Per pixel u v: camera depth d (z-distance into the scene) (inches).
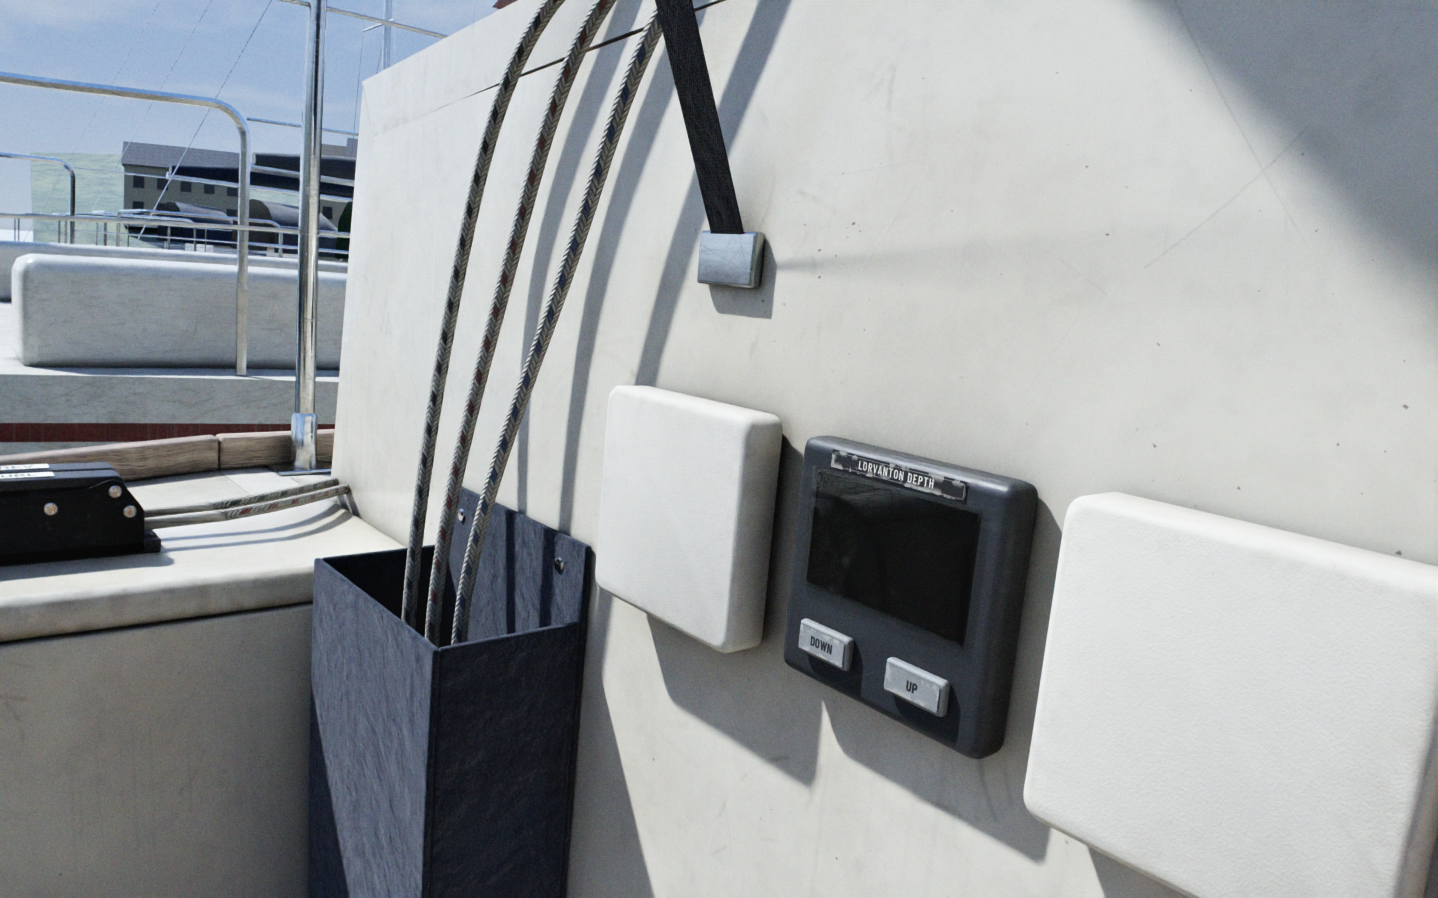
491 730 23.45
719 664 20.83
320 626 27.70
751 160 19.48
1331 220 11.70
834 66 17.73
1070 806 13.39
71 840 25.87
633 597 21.07
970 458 15.82
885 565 16.18
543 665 24.06
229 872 28.68
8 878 24.99
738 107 19.71
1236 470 12.72
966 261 15.74
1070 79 14.26
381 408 34.33
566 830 25.51
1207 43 12.73
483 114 27.84
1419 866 10.51
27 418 83.92
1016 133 14.98
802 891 19.18
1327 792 10.87
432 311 30.92
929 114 16.19
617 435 21.31
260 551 30.64
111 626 26.34
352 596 25.73
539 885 25.26
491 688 23.22
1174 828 12.28
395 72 32.32
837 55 17.66
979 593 14.85
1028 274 14.91
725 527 18.65
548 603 25.72
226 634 28.18
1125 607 12.69
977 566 14.86
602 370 23.81
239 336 93.25
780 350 19.04
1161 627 12.34
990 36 15.25
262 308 99.76
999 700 15.06
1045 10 14.51
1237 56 12.44
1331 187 11.68
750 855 20.31
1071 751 13.35
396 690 23.72
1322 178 11.75
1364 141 11.36
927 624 15.58
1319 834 10.94
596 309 23.90
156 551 29.57
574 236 22.06
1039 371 14.83
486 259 28.07
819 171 18.10
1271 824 11.35
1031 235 14.85
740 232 19.32
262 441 52.18
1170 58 13.12
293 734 29.64
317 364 104.51
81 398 85.82
